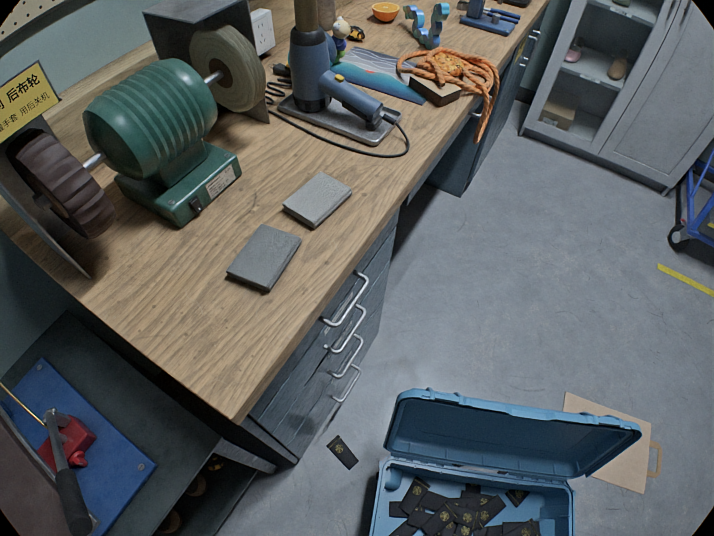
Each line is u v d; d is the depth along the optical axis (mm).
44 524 397
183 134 501
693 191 1613
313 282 517
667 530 993
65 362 681
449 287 1517
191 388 431
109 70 607
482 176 1896
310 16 595
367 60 866
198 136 538
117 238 556
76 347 700
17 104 328
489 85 813
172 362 448
